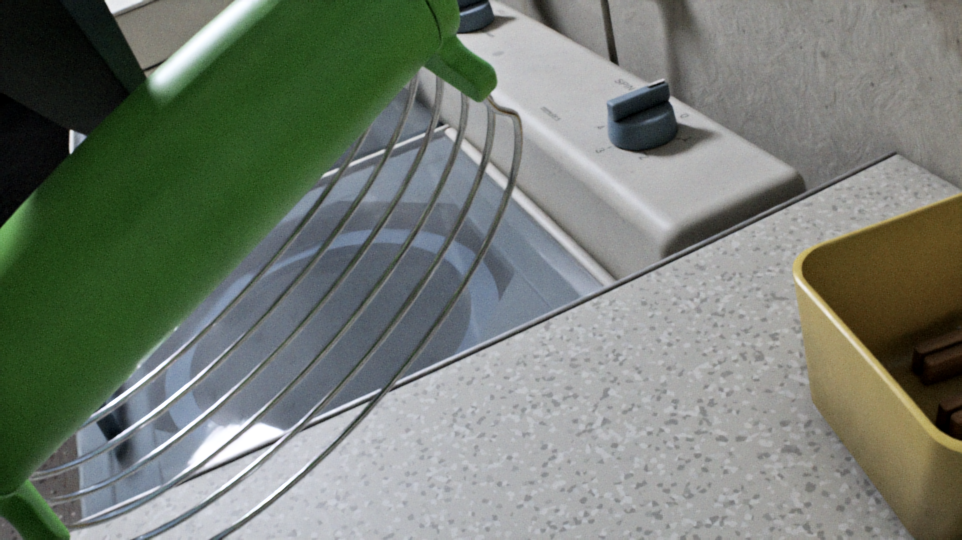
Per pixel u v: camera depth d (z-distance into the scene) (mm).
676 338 345
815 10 430
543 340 363
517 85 588
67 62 134
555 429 322
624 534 278
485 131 625
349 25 133
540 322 374
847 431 269
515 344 365
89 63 134
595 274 505
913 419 215
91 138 129
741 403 310
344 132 139
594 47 698
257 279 218
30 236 121
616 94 546
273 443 351
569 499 295
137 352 131
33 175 2977
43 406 122
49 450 129
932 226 281
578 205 511
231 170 128
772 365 321
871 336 298
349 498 317
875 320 295
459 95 648
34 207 124
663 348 343
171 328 135
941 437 205
